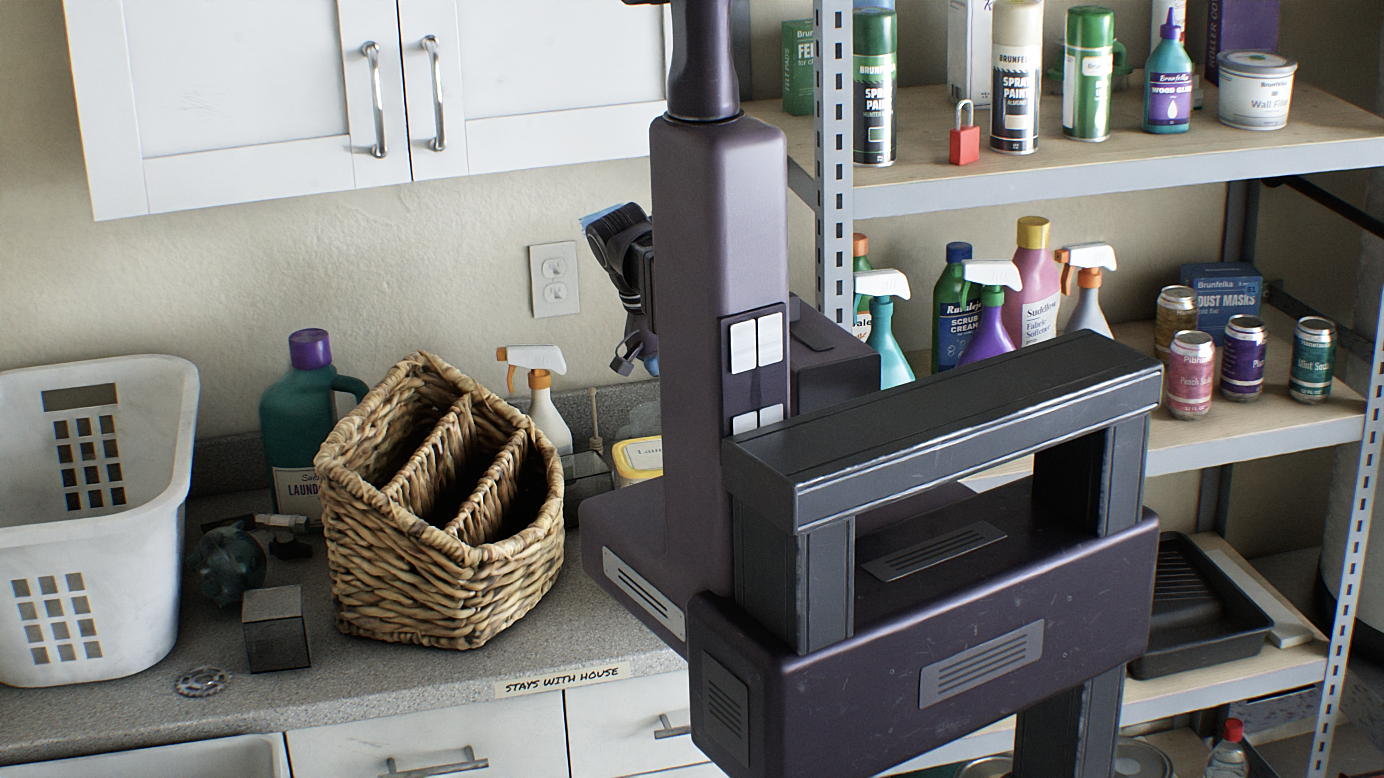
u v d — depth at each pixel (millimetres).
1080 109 2290
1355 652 2803
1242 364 2515
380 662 2140
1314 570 3056
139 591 2060
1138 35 2664
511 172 2505
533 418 2500
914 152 2277
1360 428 2500
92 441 2429
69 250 2385
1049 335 2582
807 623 1467
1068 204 2750
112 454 2500
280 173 2097
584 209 2555
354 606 2167
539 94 2147
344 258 2493
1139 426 1612
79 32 1967
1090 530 1642
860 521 1701
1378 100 2582
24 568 1992
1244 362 2513
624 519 1721
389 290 2529
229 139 2072
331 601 2278
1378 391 2479
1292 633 2711
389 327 2551
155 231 2406
